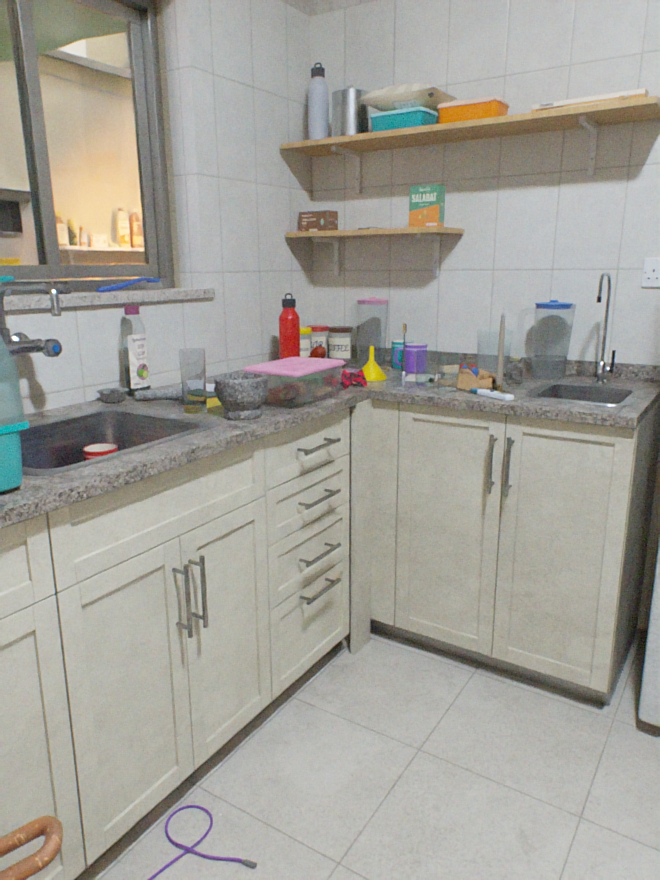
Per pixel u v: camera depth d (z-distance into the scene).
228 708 1.670
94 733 1.302
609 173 2.072
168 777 1.503
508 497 1.879
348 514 2.044
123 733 1.378
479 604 2.003
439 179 2.359
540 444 1.805
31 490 1.138
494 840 1.485
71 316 1.798
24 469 1.248
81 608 1.234
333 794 1.612
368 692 1.987
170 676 1.473
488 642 2.014
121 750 1.380
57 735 1.228
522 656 1.964
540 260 2.235
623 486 1.706
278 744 1.778
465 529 1.982
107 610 1.297
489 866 1.423
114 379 1.946
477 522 1.956
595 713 1.894
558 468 1.793
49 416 1.690
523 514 1.874
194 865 1.429
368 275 2.589
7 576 1.107
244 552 1.640
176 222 2.203
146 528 1.354
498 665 2.087
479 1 2.167
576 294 2.198
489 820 1.537
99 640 1.290
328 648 2.050
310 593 1.916
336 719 1.872
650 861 1.436
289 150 2.444
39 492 1.128
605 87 2.030
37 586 1.148
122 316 1.941
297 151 2.467
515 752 1.745
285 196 2.504
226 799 1.600
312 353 2.497
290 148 2.402
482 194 2.291
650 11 1.932
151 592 1.390
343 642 2.247
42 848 0.272
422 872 1.409
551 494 1.819
